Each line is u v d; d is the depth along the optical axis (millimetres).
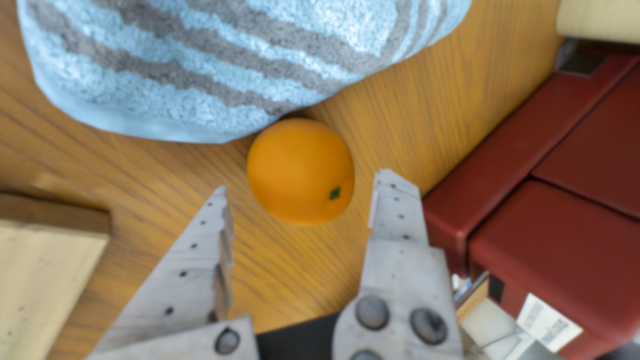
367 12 114
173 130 102
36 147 92
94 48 69
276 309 213
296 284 212
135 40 75
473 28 183
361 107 162
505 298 233
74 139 96
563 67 276
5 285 90
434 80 187
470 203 233
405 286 55
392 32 122
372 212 107
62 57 68
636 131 217
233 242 158
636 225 181
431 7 132
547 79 283
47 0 60
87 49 69
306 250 198
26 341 103
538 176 228
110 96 81
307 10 109
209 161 127
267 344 52
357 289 274
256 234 164
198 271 69
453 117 221
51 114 90
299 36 110
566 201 205
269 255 179
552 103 259
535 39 233
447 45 177
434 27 138
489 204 227
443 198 246
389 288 54
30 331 102
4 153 89
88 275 104
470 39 187
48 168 96
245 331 50
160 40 82
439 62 181
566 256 185
